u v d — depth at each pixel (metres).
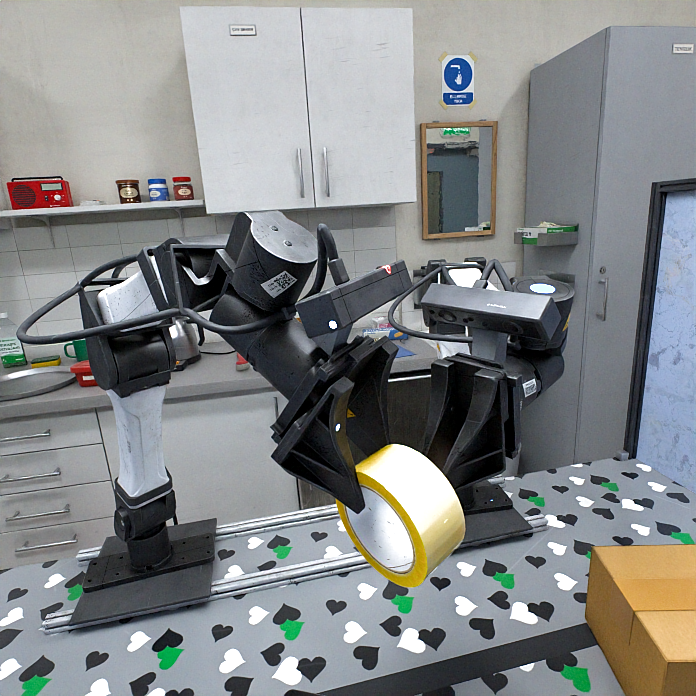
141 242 1.971
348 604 0.697
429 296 0.450
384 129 1.725
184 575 0.739
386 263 2.183
